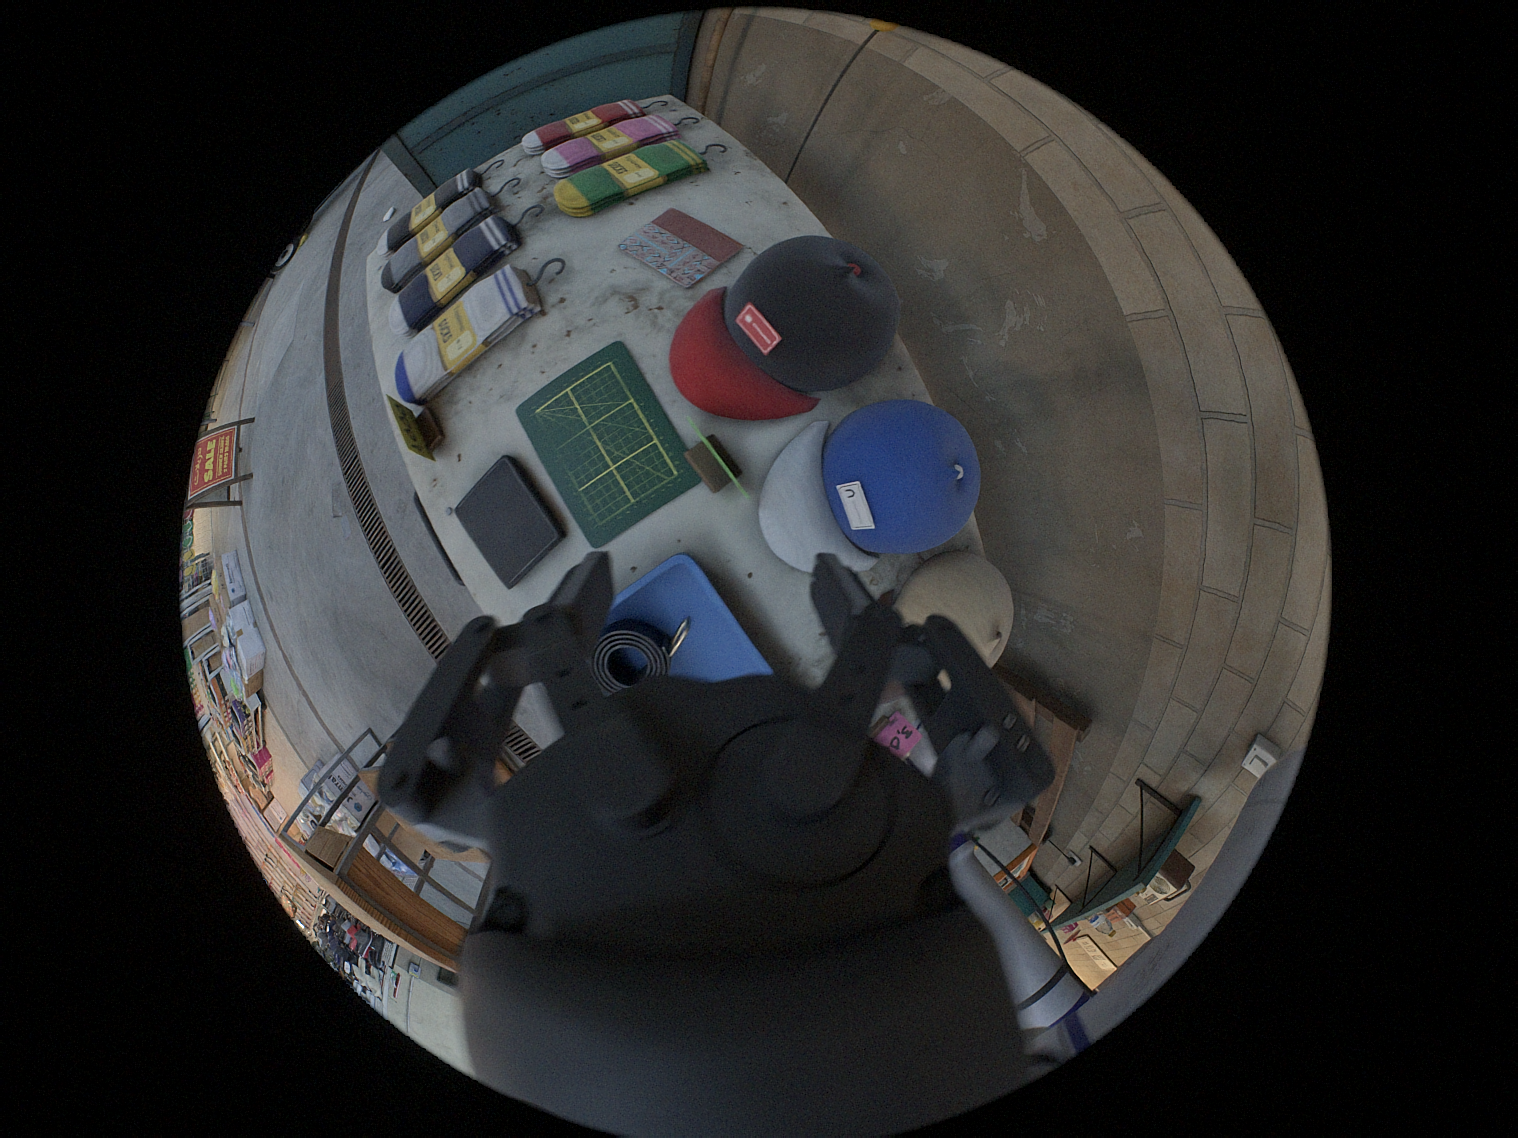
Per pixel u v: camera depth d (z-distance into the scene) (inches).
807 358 9.90
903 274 15.91
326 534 25.59
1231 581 4.77
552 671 2.20
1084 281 6.16
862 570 14.65
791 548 13.23
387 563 31.27
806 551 13.39
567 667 2.26
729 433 12.32
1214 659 6.27
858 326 8.73
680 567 13.04
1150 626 11.71
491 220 5.90
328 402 19.49
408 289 5.69
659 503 12.33
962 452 10.56
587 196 6.90
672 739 2.11
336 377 18.88
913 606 14.29
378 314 5.92
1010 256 8.70
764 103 7.06
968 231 9.40
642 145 6.53
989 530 25.30
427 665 36.22
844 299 8.02
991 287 11.35
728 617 12.22
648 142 6.48
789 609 14.58
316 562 25.45
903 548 12.22
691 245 9.49
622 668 13.39
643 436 11.58
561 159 5.31
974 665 2.82
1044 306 9.36
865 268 8.19
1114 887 9.79
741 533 13.38
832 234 17.45
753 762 2.01
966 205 7.93
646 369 11.01
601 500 11.82
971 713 2.46
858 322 8.62
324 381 17.38
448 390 9.02
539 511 10.84
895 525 11.10
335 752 31.52
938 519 10.64
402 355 6.93
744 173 8.57
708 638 13.98
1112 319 6.24
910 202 10.35
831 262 7.50
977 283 11.93
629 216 8.54
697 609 13.58
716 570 13.52
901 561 15.22
